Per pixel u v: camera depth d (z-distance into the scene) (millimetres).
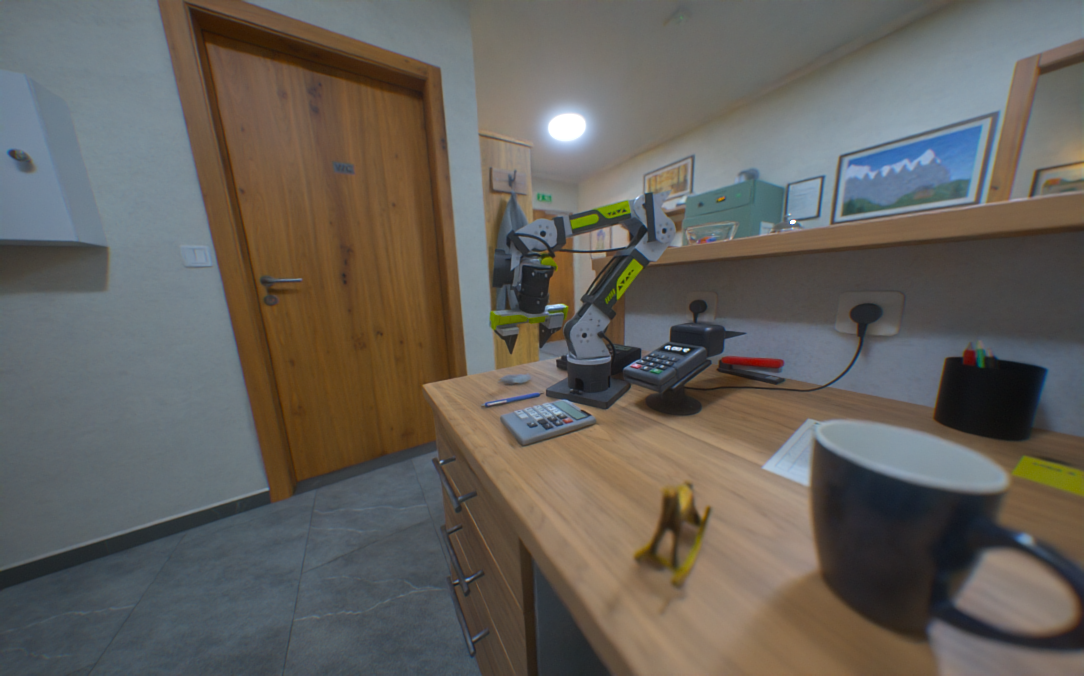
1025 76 1666
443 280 1750
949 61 1869
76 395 1072
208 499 1295
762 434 449
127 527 1179
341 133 1462
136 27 1038
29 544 1059
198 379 1231
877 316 533
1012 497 307
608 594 229
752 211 2382
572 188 4857
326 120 1425
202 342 1223
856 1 1848
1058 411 421
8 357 988
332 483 1534
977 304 465
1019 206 366
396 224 1640
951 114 1888
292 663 793
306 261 1454
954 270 478
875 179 2180
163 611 940
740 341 761
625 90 2617
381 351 1682
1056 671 175
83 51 988
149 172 1094
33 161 882
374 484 1513
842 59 2249
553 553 266
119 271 1087
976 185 1840
